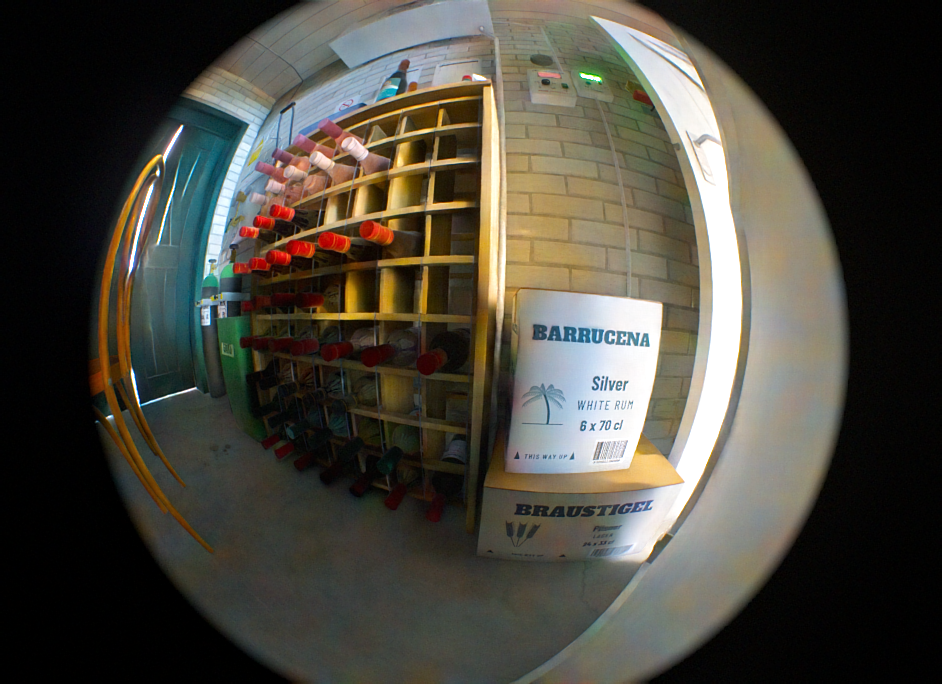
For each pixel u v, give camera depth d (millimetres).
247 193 711
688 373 527
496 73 457
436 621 202
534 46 401
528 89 481
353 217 430
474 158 347
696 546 88
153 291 427
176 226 492
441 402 564
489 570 334
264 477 471
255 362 515
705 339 311
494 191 390
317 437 412
